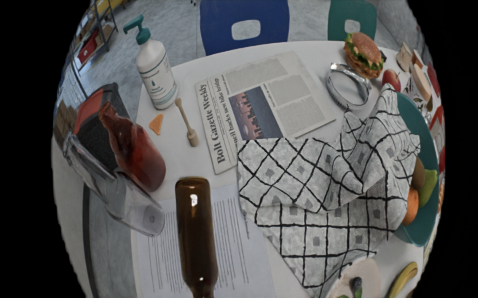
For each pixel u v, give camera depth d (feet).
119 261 2.945
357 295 0.674
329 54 1.601
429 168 0.829
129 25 0.821
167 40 5.788
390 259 0.853
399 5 4.620
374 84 1.467
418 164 0.735
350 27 6.194
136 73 5.189
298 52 1.592
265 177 1.111
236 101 1.336
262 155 1.156
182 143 1.234
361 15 2.285
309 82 1.409
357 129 1.235
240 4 2.018
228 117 1.282
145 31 0.922
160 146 1.230
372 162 0.740
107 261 2.889
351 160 0.993
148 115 1.346
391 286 0.763
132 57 5.634
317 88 1.385
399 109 1.002
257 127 1.246
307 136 1.236
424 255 0.726
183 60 5.212
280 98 1.342
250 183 1.095
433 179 0.636
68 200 2.349
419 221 0.779
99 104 2.606
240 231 1.005
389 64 1.645
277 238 0.973
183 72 1.517
